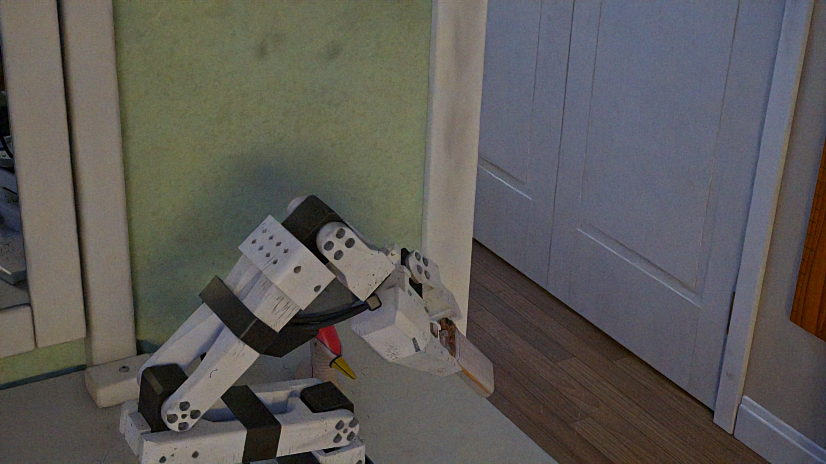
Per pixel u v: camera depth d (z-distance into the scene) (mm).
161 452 723
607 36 2553
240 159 1125
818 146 2124
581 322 2823
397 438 1024
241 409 770
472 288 2949
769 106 2183
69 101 967
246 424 754
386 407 1065
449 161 1232
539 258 2927
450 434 1032
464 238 1283
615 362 2673
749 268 2306
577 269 2804
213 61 1072
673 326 2552
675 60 2391
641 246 2592
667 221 2505
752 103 2237
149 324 1145
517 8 2807
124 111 1047
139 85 1045
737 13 2233
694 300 2487
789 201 2207
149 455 723
